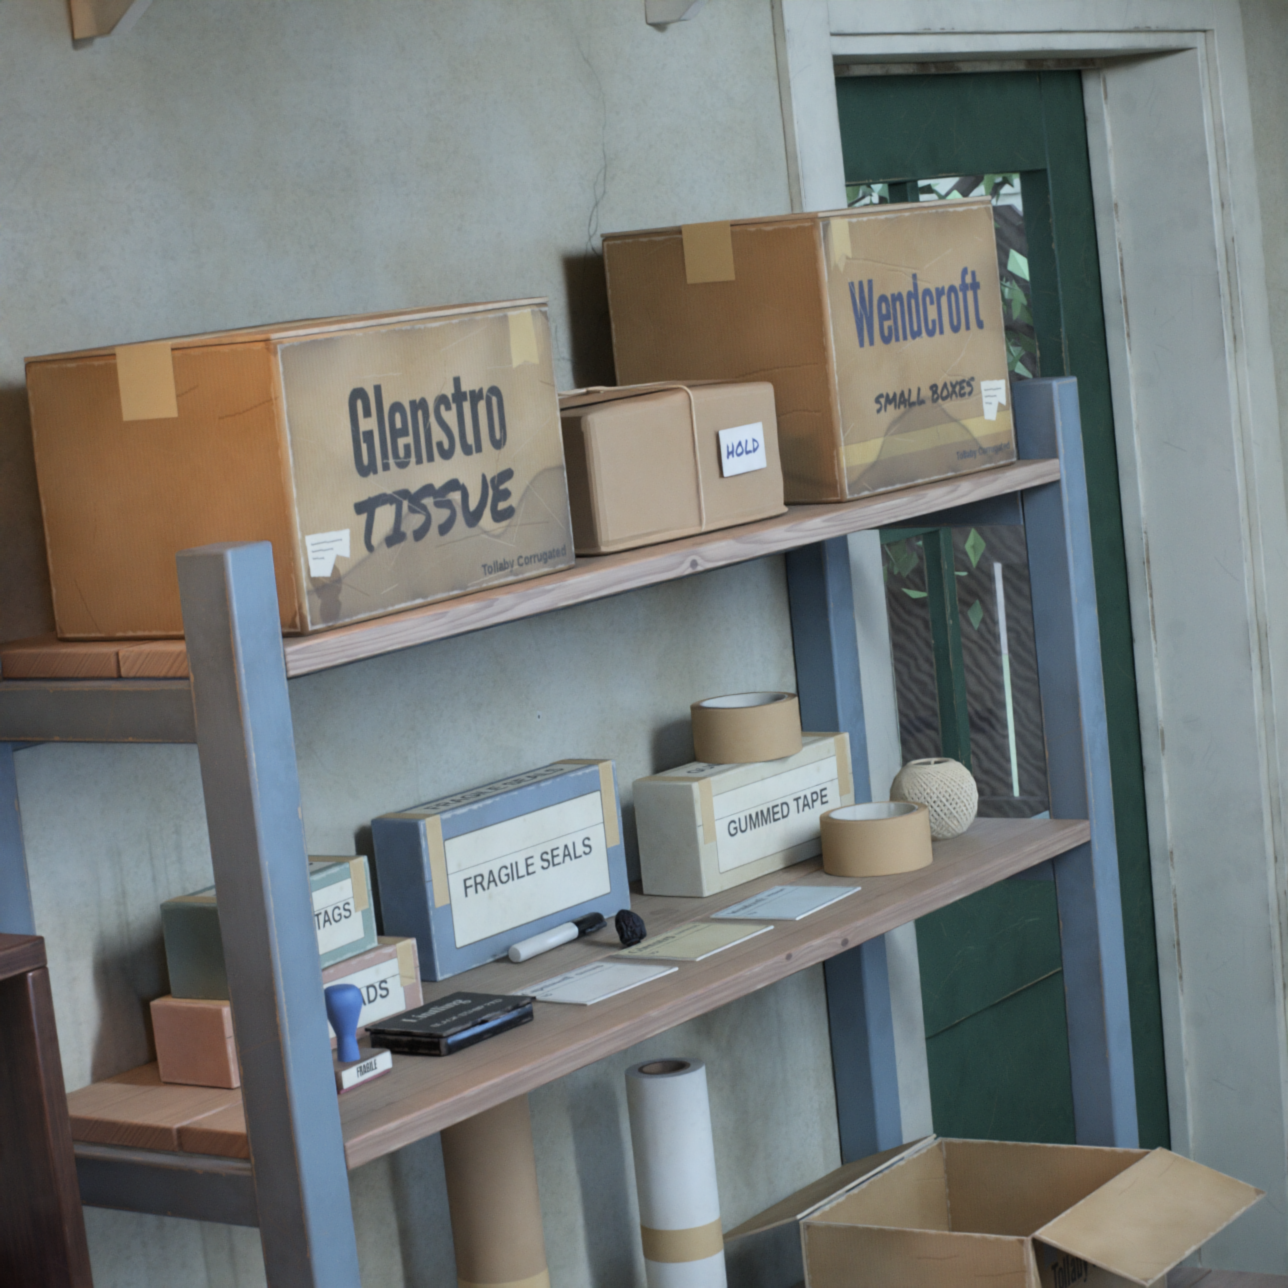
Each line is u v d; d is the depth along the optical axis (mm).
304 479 2217
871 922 2757
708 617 3109
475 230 2831
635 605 3015
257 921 2161
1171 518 4100
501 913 2734
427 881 2659
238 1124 2287
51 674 2294
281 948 2163
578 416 2533
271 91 2620
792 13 3210
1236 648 4079
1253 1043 4152
